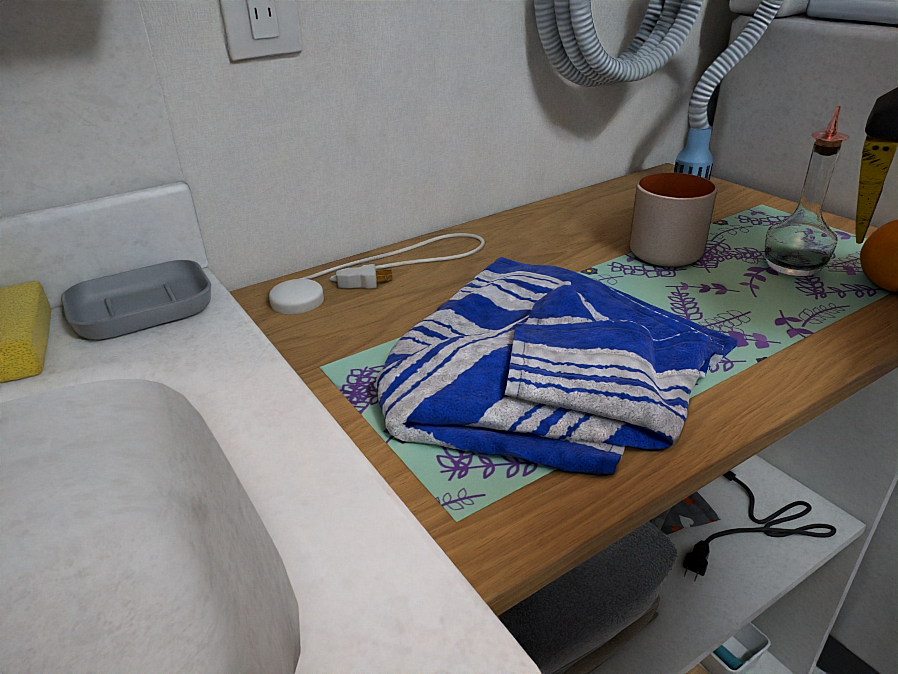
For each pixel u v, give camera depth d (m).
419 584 0.348
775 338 0.601
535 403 0.491
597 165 0.946
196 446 0.498
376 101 0.719
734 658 1.077
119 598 0.521
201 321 0.580
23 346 0.501
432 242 0.798
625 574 0.706
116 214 0.601
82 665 0.481
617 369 0.501
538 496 0.451
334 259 0.776
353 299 0.687
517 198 0.890
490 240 0.798
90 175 0.596
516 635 0.643
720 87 0.932
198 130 0.633
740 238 0.778
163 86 0.601
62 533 0.547
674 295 0.672
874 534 0.939
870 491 0.883
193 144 0.636
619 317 0.582
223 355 0.534
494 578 0.397
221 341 0.552
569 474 0.467
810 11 0.821
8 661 0.487
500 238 0.801
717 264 0.725
